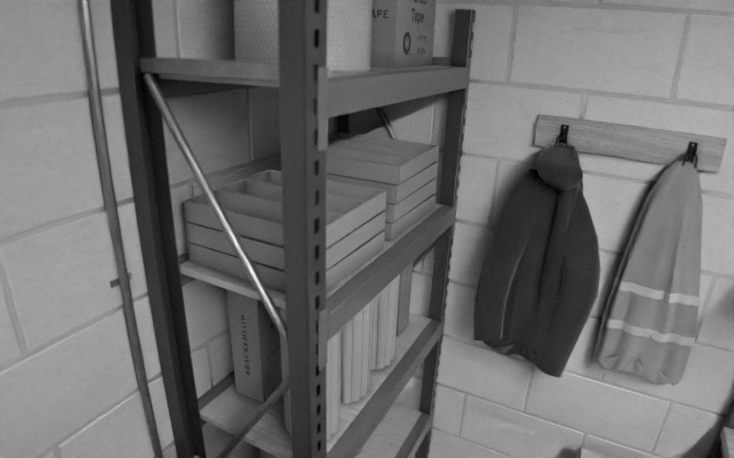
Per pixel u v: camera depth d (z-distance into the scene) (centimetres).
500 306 151.9
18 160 78.3
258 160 136.5
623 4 121.7
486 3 137.7
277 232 97.0
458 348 179.4
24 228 81.5
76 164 88.1
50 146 82.9
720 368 137.8
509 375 172.8
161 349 114.1
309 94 74.0
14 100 75.9
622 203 137.4
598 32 126.5
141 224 102.3
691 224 124.4
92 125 89.7
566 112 136.9
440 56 148.7
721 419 142.0
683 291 130.7
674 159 125.9
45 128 81.4
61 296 90.4
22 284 83.0
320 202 83.4
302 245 82.8
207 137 117.0
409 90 106.8
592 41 127.9
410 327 170.0
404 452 172.1
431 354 181.0
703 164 122.9
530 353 155.2
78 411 98.2
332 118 166.7
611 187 137.5
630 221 137.9
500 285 149.6
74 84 84.5
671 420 149.8
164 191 104.0
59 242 88.1
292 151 77.5
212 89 109.6
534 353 154.3
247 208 111.4
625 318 141.0
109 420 106.0
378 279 112.5
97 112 87.6
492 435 184.7
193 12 104.9
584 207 133.5
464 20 138.1
